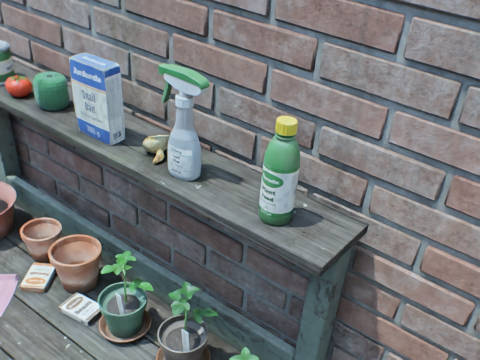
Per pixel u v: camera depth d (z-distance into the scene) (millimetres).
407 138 872
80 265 1340
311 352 1153
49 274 1447
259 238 919
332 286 1028
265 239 912
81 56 1076
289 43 926
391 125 884
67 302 1370
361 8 822
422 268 964
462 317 959
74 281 1381
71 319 1349
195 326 1255
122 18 1152
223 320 1304
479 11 722
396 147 897
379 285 1053
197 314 1197
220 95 1079
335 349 1205
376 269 1030
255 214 967
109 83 1053
